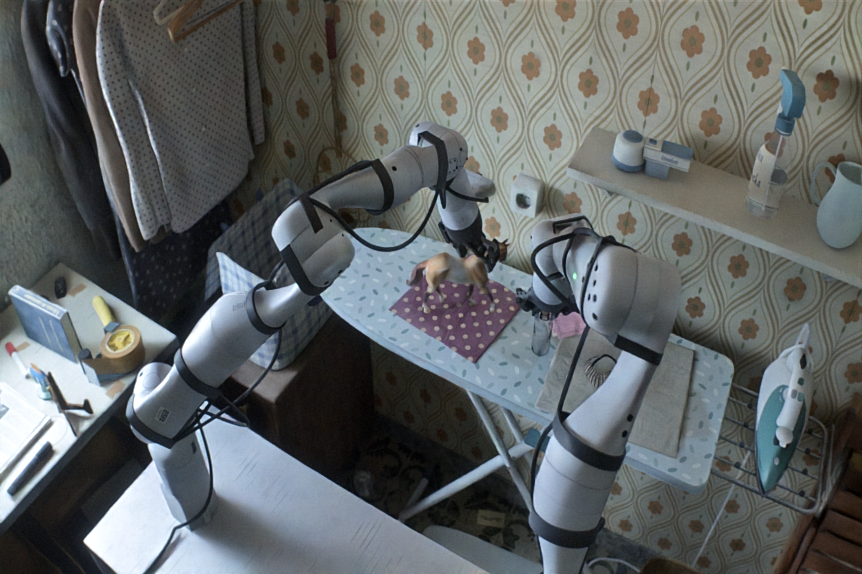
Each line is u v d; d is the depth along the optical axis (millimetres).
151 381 1100
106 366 1572
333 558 1247
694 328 1532
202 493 1245
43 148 1759
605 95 1365
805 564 1470
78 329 1702
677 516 1875
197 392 1052
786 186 1248
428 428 2284
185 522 1245
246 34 1734
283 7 1687
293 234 928
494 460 1745
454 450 2271
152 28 1442
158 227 1659
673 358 1417
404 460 2344
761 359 1472
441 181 1145
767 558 1769
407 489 2263
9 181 1684
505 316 1505
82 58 1401
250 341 1001
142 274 1899
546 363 1412
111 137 1529
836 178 1098
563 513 784
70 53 1471
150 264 1921
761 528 1725
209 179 1785
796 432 1204
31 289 1808
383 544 1270
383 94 1667
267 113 1918
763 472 1185
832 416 1438
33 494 1366
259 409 1824
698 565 1934
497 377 1386
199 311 2198
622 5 1249
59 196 1856
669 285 738
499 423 2075
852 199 1075
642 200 1249
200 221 2117
